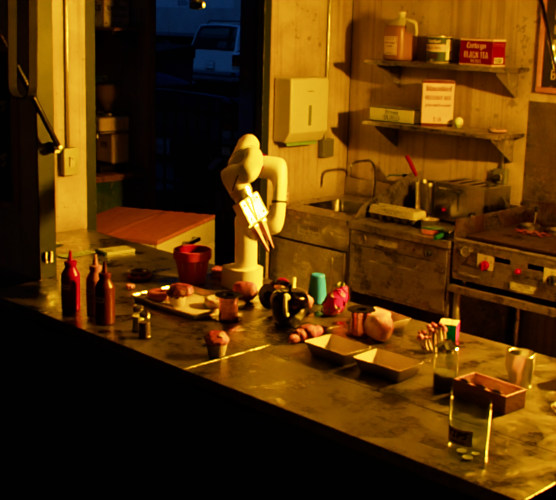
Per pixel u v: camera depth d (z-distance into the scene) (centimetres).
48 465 399.9
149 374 344.8
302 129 548.9
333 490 290.6
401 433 250.7
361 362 291.7
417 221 509.0
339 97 584.4
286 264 556.3
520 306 455.8
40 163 377.1
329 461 289.7
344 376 289.6
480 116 529.5
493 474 229.1
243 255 374.5
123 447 361.6
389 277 507.4
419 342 309.2
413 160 563.8
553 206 503.2
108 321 330.8
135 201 678.3
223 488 324.9
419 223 512.8
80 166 470.7
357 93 585.7
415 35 540.2
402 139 567.3
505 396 262.9
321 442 291.0
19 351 404.1
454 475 228.4
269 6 534.8
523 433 252.3
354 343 306.9
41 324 363.3
